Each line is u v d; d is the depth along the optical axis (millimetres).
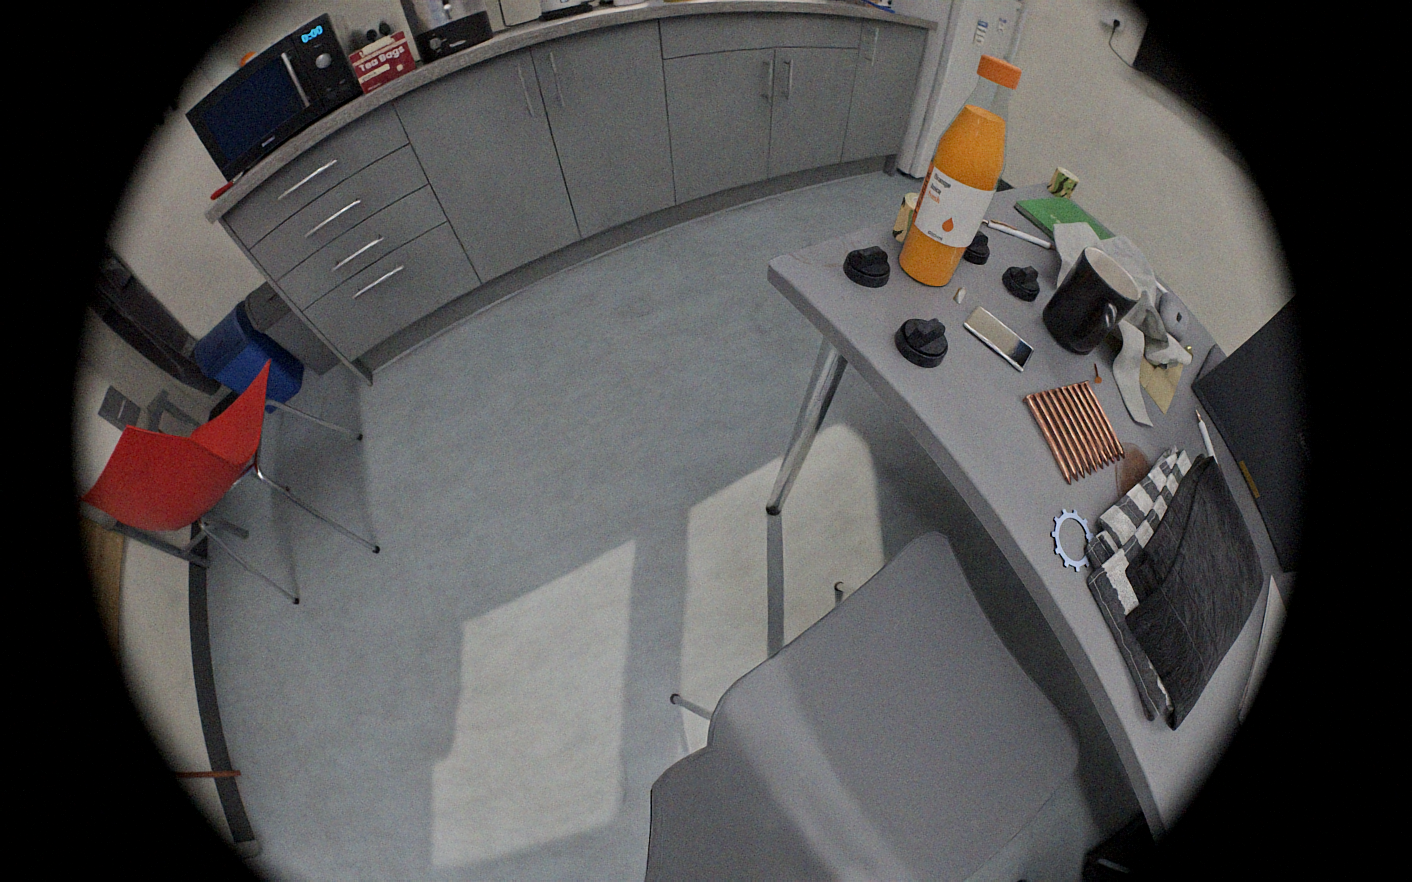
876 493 1018
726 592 925
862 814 352
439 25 605
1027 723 365
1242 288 698
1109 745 575
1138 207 1075
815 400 547
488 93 794
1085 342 278
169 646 582
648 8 750
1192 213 808
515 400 1219
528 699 812
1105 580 207
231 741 616
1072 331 307
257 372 1118
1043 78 1122
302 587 930
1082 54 845
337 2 526
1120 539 211
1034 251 410
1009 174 1683
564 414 1184
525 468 1105
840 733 408
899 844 318
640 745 760
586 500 1053
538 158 1036
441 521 1037
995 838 282
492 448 1142
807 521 996
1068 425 278
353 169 736
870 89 1302
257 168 526
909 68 1251
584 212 1280
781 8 863
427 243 1050
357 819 592
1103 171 1153
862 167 1775
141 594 543
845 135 1482
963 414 296
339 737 713
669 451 1109
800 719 417
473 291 1349
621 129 1087
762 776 379
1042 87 1163
